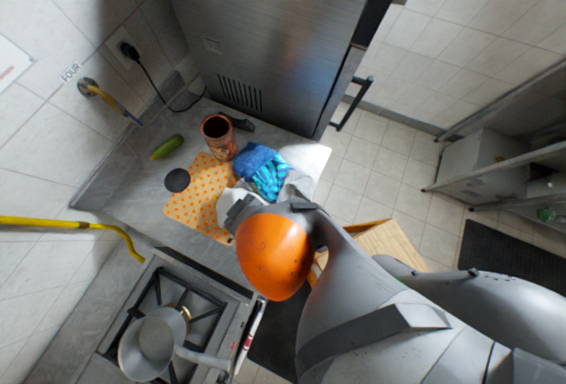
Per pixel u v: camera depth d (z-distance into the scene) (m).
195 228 0.644
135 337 0.533
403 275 0.502
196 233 0.643
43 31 0.388
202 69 0.703
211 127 0.618
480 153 1.300
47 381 0.691
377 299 0.124
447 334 0.102
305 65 0.503
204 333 0.597
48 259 0.592
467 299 0.315
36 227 0.525
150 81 0.627
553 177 1.210
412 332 0.104
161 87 0.704
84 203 0.599
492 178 1.248
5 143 0.406
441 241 1.497
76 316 0.750
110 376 0.567
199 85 0.890
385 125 1.801
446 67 1.262
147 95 0.665
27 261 0.541
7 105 0.386
